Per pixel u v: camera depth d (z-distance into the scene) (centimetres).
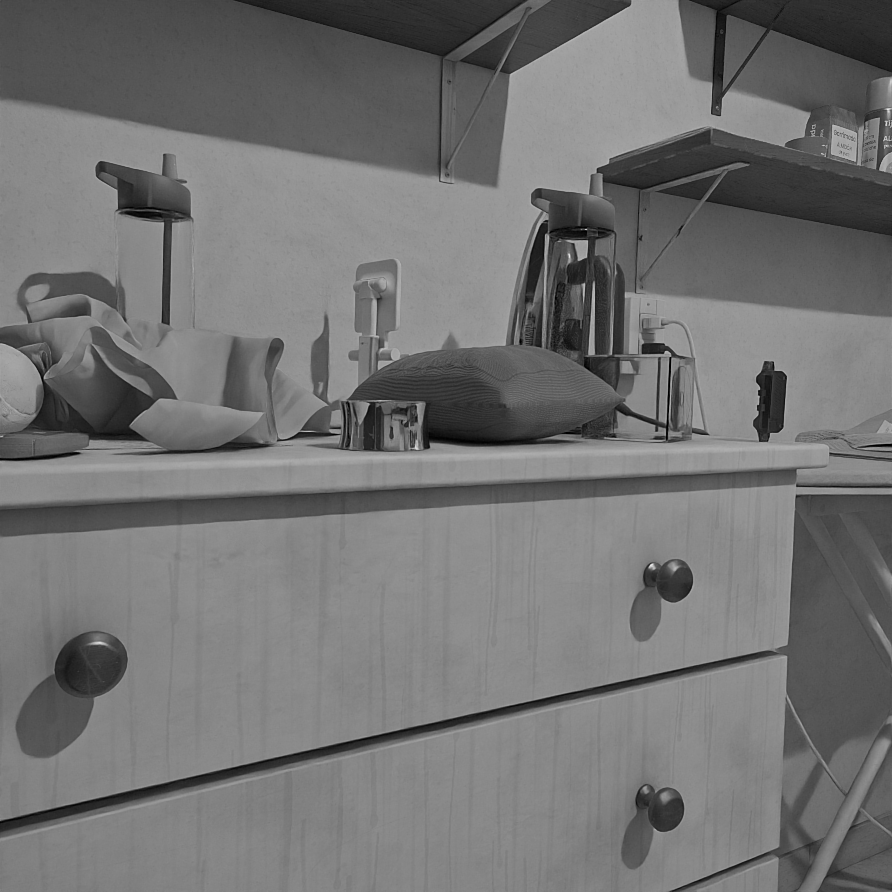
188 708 47.1
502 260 114.9
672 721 67.8
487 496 56.6
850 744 166.7
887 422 124.3
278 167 97.6
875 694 169.9
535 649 59.8
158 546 45.5
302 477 47.9
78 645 41.1
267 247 97.6
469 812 57.8
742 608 71.2
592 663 62.8
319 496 50.2
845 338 156.0
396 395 68.6
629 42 123.5
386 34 101.1
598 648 63.0
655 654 66.2
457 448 58.5
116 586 44.5
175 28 90.6
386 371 70.7
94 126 87.2
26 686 42.7
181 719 46.9
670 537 66.1
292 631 50.0
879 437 122.8
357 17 96.7
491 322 114.7
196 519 46.5
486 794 58.5
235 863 49.3
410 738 55.3
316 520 50.2
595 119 121.4
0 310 84.1
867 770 127.0
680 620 67.4
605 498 62.2
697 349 136.0
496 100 112.4
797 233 146.6
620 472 60.7
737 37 135.0
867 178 120.0
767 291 143.7
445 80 107.8
